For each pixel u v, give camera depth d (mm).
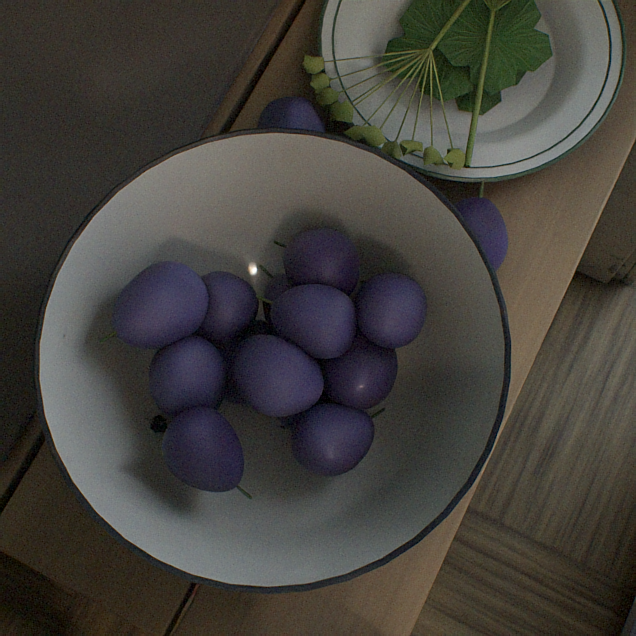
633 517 970
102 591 469
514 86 542
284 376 424
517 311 509
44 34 551
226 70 544
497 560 959
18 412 486
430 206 439
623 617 942
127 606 467
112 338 462
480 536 966
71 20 554
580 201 528
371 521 432
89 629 943
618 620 941
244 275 499
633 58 554
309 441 435
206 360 438
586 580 952
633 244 938
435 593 950
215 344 464
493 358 419
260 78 553
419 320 432
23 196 522
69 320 434
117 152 529
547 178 532
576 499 976
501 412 402
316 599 467
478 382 429
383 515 431
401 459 462
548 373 1015
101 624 944
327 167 456
